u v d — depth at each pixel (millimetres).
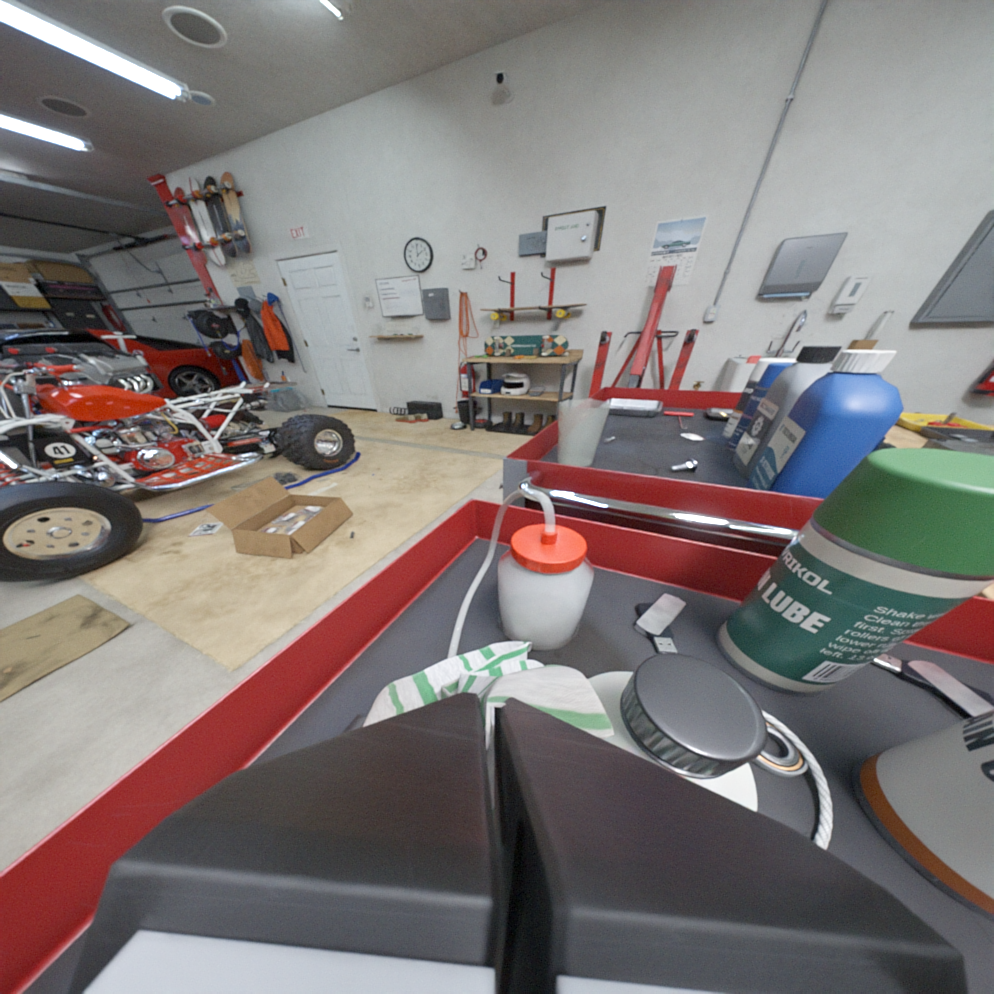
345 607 225
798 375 439
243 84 2323
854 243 1935
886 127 1678
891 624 159
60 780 752
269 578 1365
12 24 1777
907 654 239
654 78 1881
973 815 125
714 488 380
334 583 1329
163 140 2951
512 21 1898
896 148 1701
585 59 1942
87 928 135
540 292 2754
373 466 2517
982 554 128
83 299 6899
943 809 133
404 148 2554
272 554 1480
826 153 1795
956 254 1814
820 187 1868
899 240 1864
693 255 2241
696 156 1986
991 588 402
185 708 894
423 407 3796
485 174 2445
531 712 65
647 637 257
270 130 2842
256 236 3548
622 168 2141
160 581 1361
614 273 2478
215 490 2174
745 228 2076
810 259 1961
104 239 5750
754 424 526
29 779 755
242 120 2705
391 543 1577
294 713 211
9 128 2741
